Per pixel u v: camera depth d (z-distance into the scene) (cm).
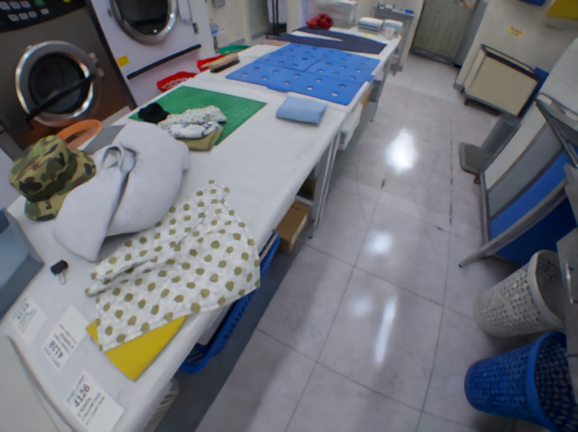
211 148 58.9
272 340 105.9
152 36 156.6
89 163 53.7
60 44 93.7
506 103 237.4
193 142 56.6
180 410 70.6
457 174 181.0
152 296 33.7
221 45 364.7
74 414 23.2
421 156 193.9
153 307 32.6
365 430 82.6
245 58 105.0
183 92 80.2
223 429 82.8
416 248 137.0
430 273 126.8
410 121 231.4
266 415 86.9
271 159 56.1
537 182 95.9
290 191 49.9
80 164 51.2
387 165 184.4
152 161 38.4
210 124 59.0
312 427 84.1
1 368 23.6
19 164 40.3
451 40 372.8
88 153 58.4
